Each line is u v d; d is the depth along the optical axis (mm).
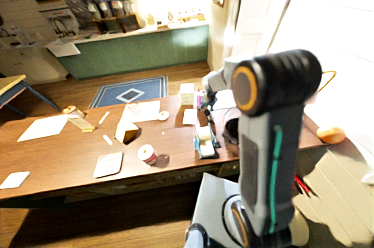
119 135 739
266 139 184
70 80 3265
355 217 610
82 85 3036
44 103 2678
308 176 832
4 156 774
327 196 728
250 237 283
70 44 2489
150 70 3224
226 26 1740
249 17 1649
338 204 677
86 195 1299
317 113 714
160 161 661
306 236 795
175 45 2806
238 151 658
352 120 567
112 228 1192
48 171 682
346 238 663
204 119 823
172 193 1340
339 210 676
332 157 671
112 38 2538
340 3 548
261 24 1721
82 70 2958
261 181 217
